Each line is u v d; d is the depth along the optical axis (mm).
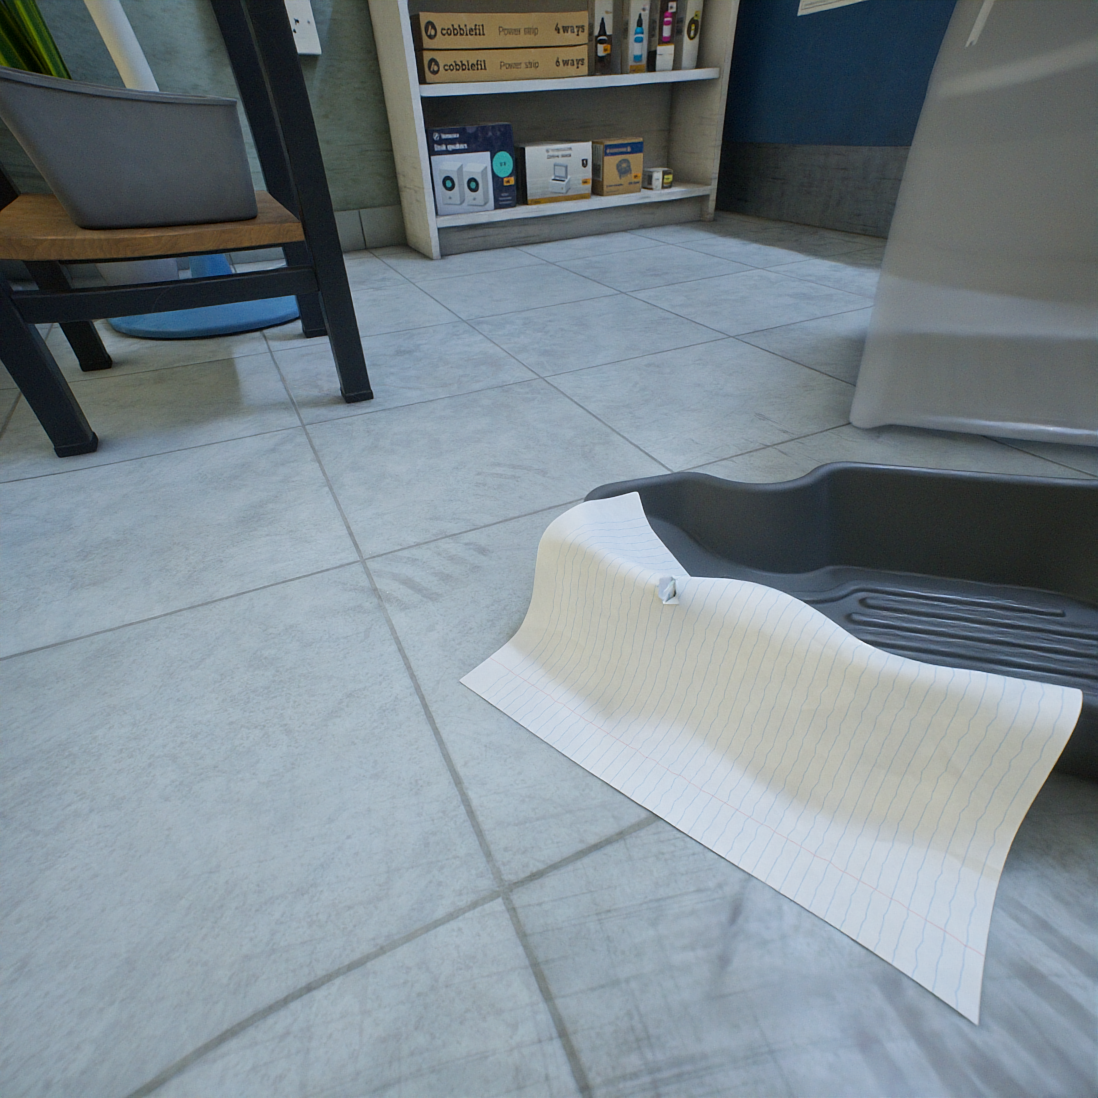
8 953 306
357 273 1392
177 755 382
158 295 676
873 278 1179
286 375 898
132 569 536
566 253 1475
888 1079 254
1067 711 290
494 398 806
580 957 285
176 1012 279
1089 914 300
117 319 1078
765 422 716
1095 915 300
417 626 464
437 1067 257
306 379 883
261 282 708
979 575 475
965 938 288
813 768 344
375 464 673
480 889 310
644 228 1677
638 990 274
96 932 306
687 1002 270
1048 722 292
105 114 626
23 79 602
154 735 394
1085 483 440
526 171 1495
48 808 359
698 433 702
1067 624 434
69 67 1285
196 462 691
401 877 317
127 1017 280
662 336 973
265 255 1520
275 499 621
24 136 619
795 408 742
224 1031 272
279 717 401
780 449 663
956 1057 260
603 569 390
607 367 878
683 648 373
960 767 310
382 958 288
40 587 521
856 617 446
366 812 346
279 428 755
